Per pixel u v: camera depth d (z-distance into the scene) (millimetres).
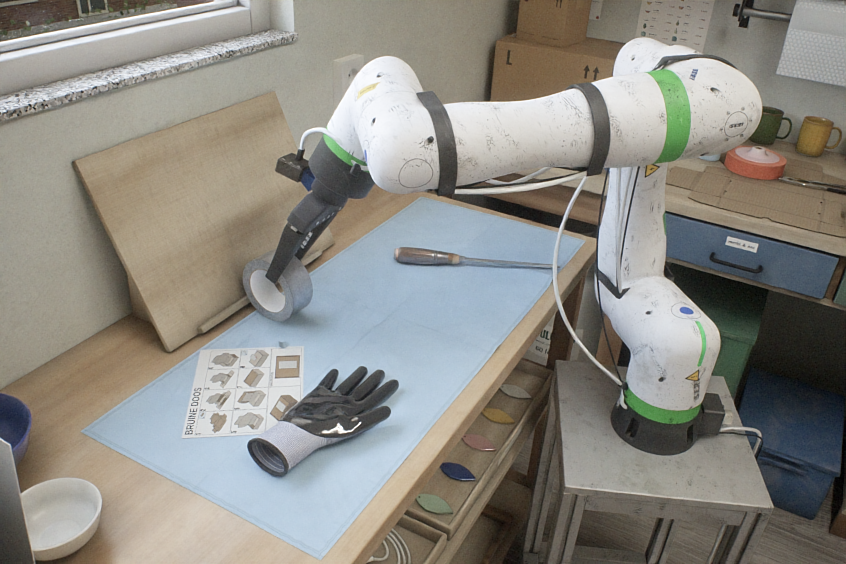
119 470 888
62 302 1060
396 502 874
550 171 1795
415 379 1081
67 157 995
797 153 2034
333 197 1045
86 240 1066
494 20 2136
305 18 1364
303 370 1081
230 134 1232
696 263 1724
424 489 1373
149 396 1010
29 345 1029
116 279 1141
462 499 1357
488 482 1406
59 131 972
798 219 1626
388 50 1662
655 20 2147
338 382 1064
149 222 1084
